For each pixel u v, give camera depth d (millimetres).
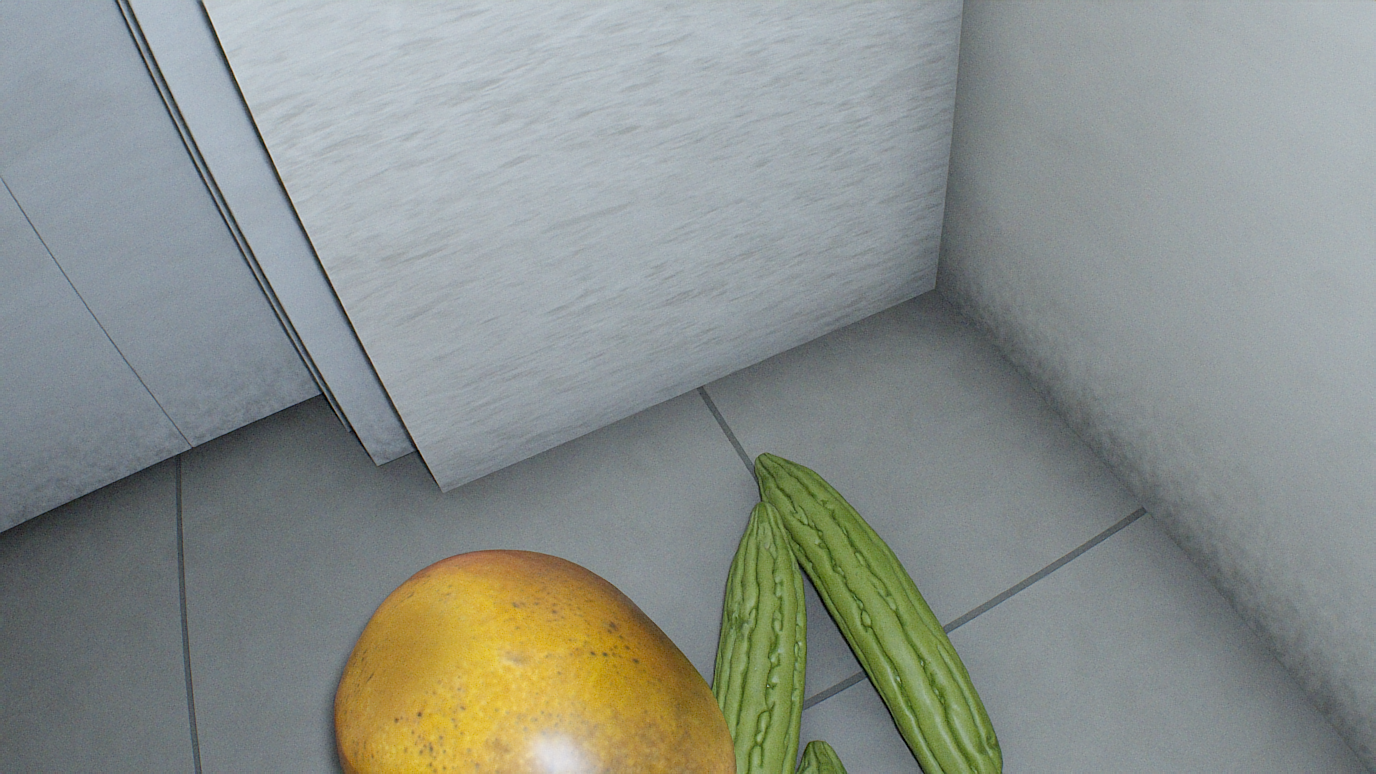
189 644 371
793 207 402
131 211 349
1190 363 317
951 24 368
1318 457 266
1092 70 307
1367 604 259
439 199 318
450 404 388
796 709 308
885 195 424
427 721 226
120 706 348
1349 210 222
